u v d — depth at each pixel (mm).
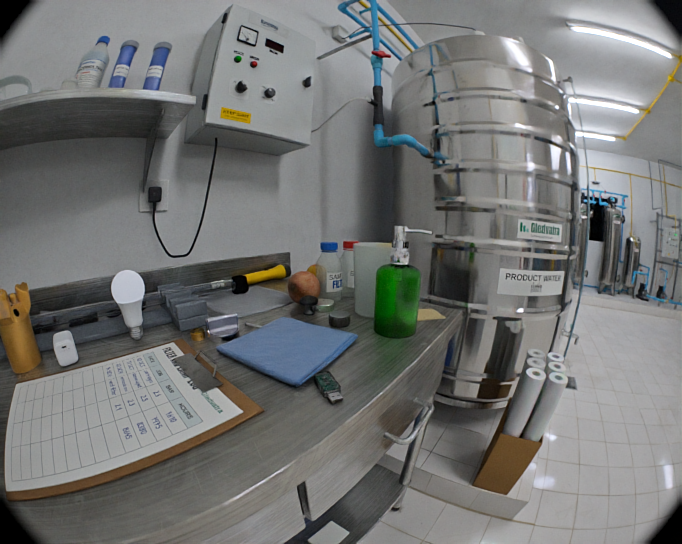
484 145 681
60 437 94
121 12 243
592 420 827
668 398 521
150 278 530
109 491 80
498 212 699
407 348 369
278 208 868
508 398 782
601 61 872
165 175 551
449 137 751
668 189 1743
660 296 2036
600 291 2875
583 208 2913
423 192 877
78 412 138
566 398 1111
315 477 200
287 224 909
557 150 607
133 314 316
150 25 345
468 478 659
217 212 695
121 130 386
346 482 252
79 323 334
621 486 296
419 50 748
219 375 275
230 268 714
